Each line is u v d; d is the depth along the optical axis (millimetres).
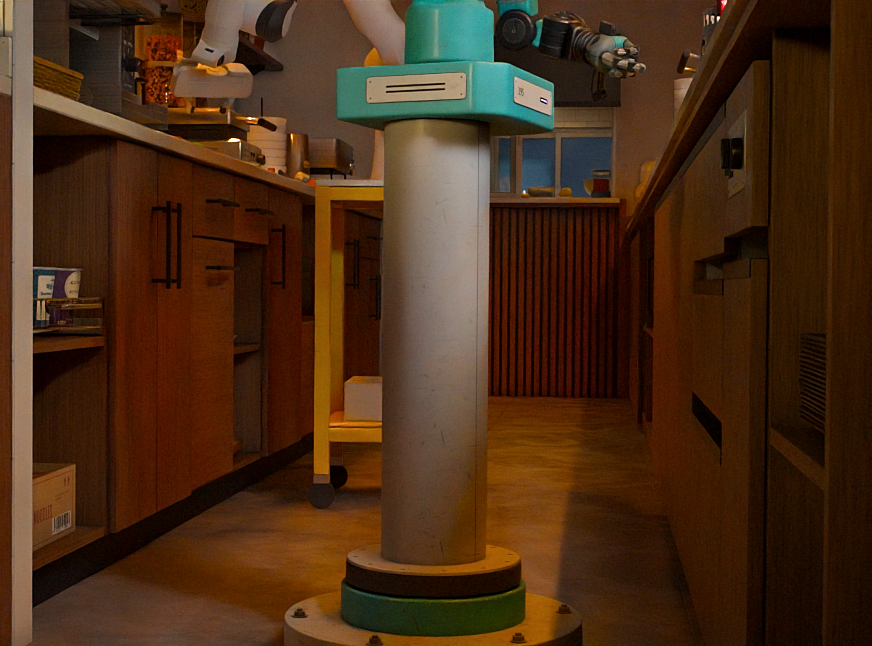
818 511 1511
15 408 2230
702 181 2273
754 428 1537
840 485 1125
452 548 2235
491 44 2264
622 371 7578
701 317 2263
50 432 2777
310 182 4816
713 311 2027
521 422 6174
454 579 2178
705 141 2200
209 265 3424
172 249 3124
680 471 2791
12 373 2218
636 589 2750
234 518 3554
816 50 1501
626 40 2583
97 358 2762
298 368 4449
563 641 2182
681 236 2841
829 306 1128
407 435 2238
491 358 7678
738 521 1637
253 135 4503
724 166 1634
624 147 7613
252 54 5691
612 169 7691
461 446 2238
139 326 2905
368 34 3813
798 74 1504
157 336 3027
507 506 3786
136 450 2895
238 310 4037
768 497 1517
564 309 7626
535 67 7598
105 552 2920
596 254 7584
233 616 2497
